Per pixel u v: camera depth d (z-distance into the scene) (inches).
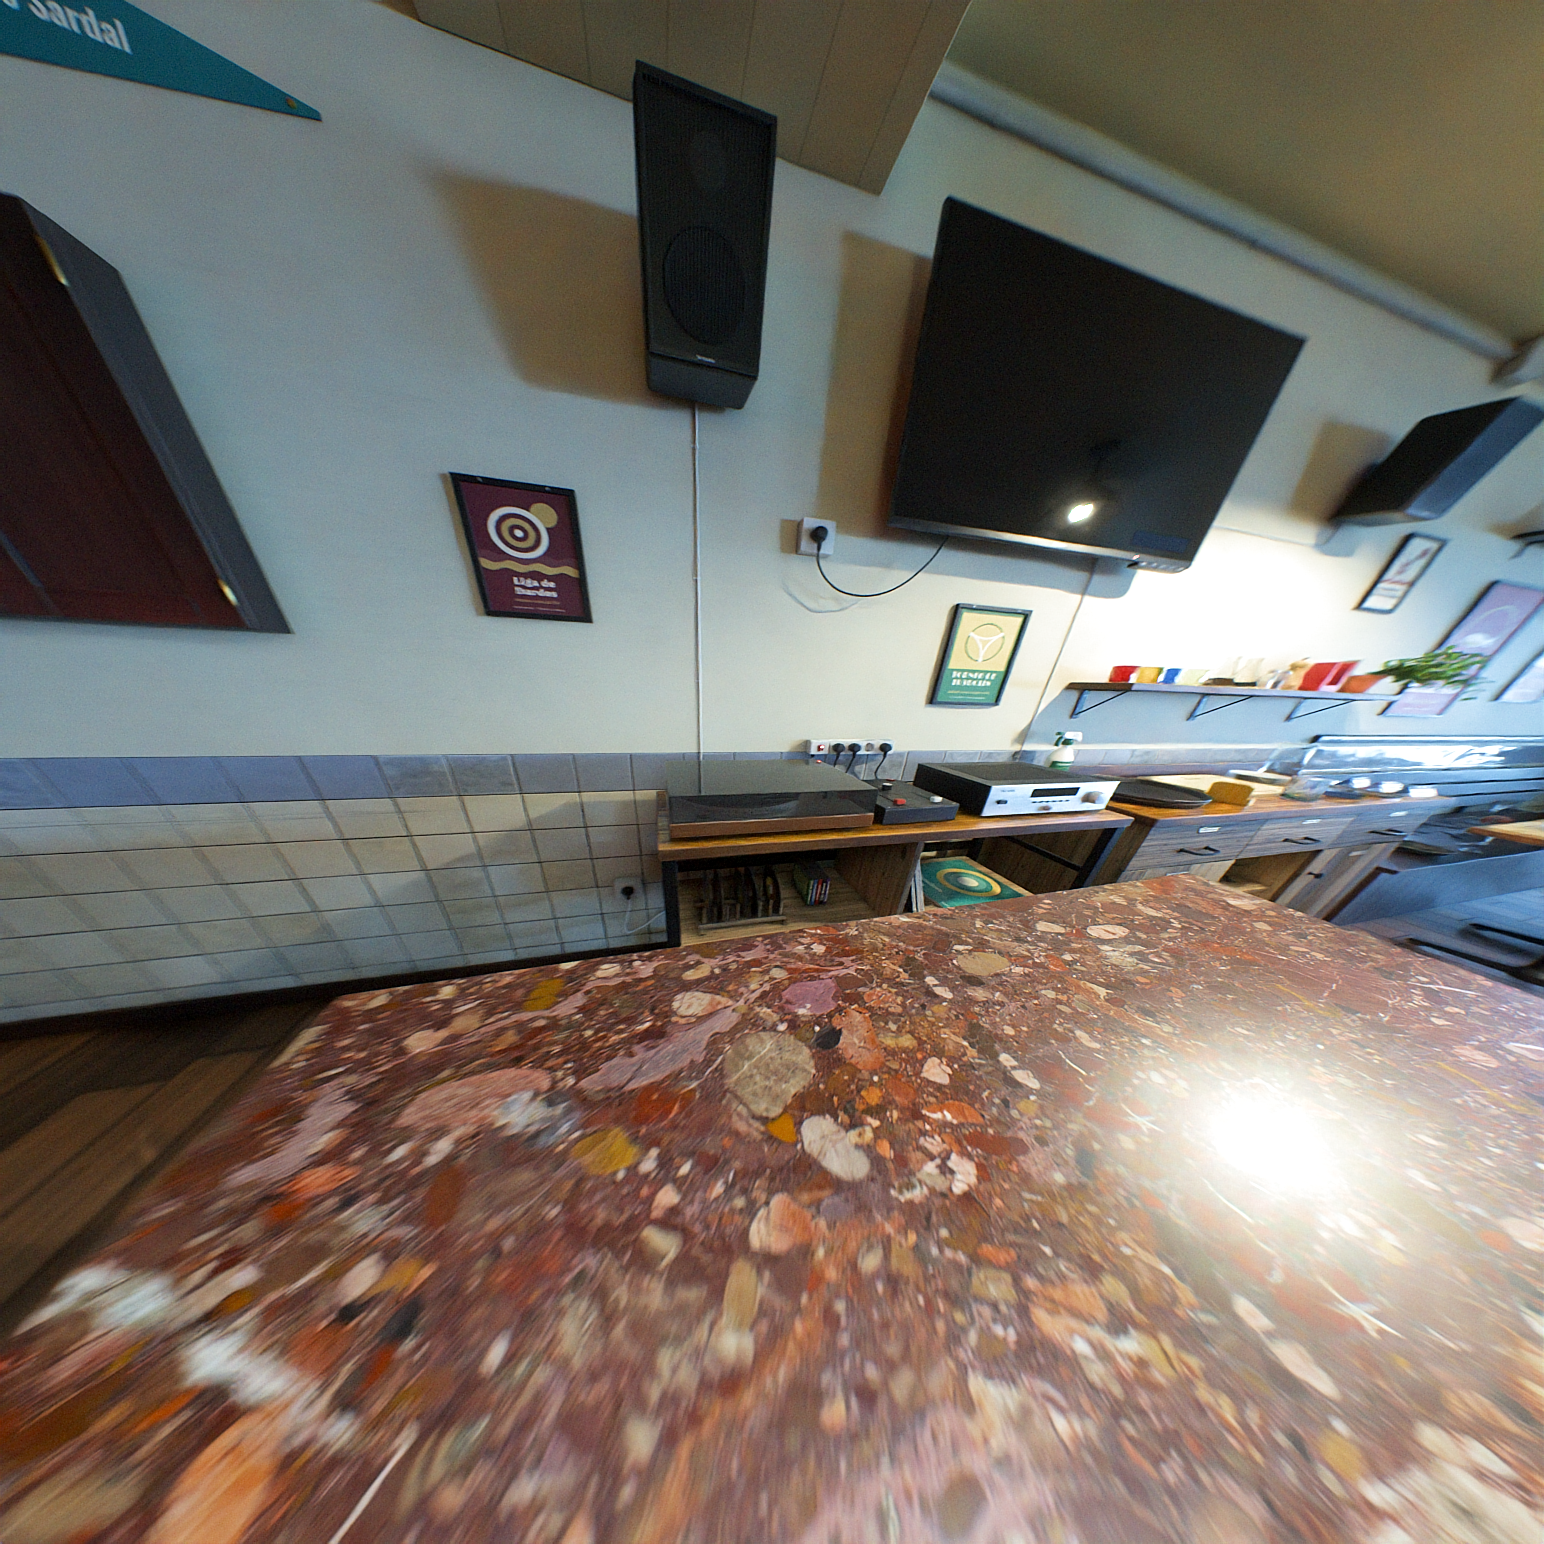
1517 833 55.49
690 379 26.65
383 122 21.74
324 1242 9.56
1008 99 26.48
